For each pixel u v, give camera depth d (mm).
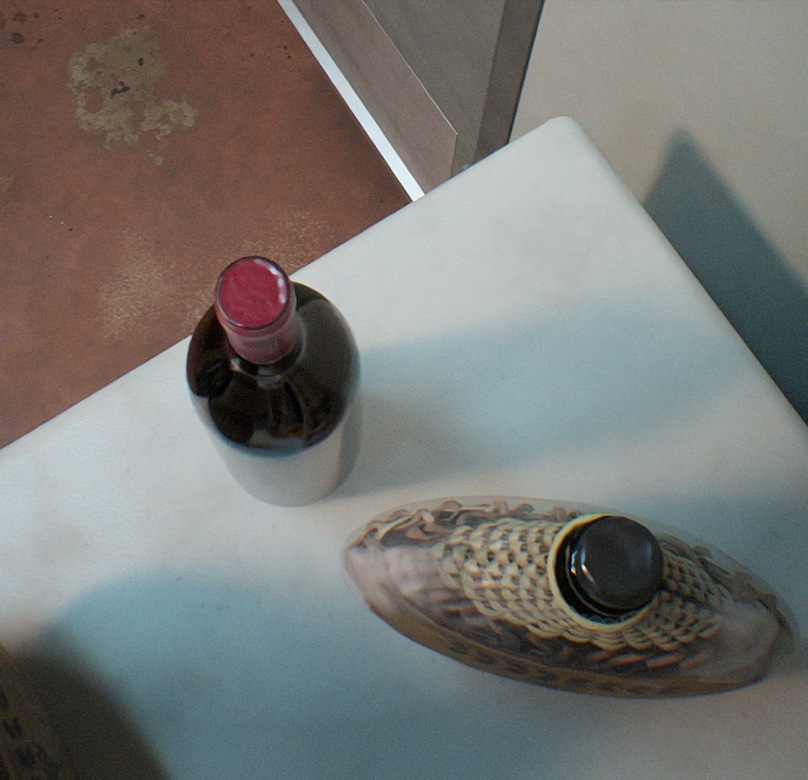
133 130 1768
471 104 1329
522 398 776
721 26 805
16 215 1729
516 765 703
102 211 1726
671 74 898
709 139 897
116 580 746
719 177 913
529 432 768
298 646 730
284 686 722
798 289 892
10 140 1770
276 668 726
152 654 731
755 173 862
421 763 705
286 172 1737
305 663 726
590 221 815
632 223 814
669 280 799
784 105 786
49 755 614
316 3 1692
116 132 1768
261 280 510
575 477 758
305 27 1813
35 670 730
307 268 815
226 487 763
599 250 808
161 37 1819
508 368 783
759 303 959
